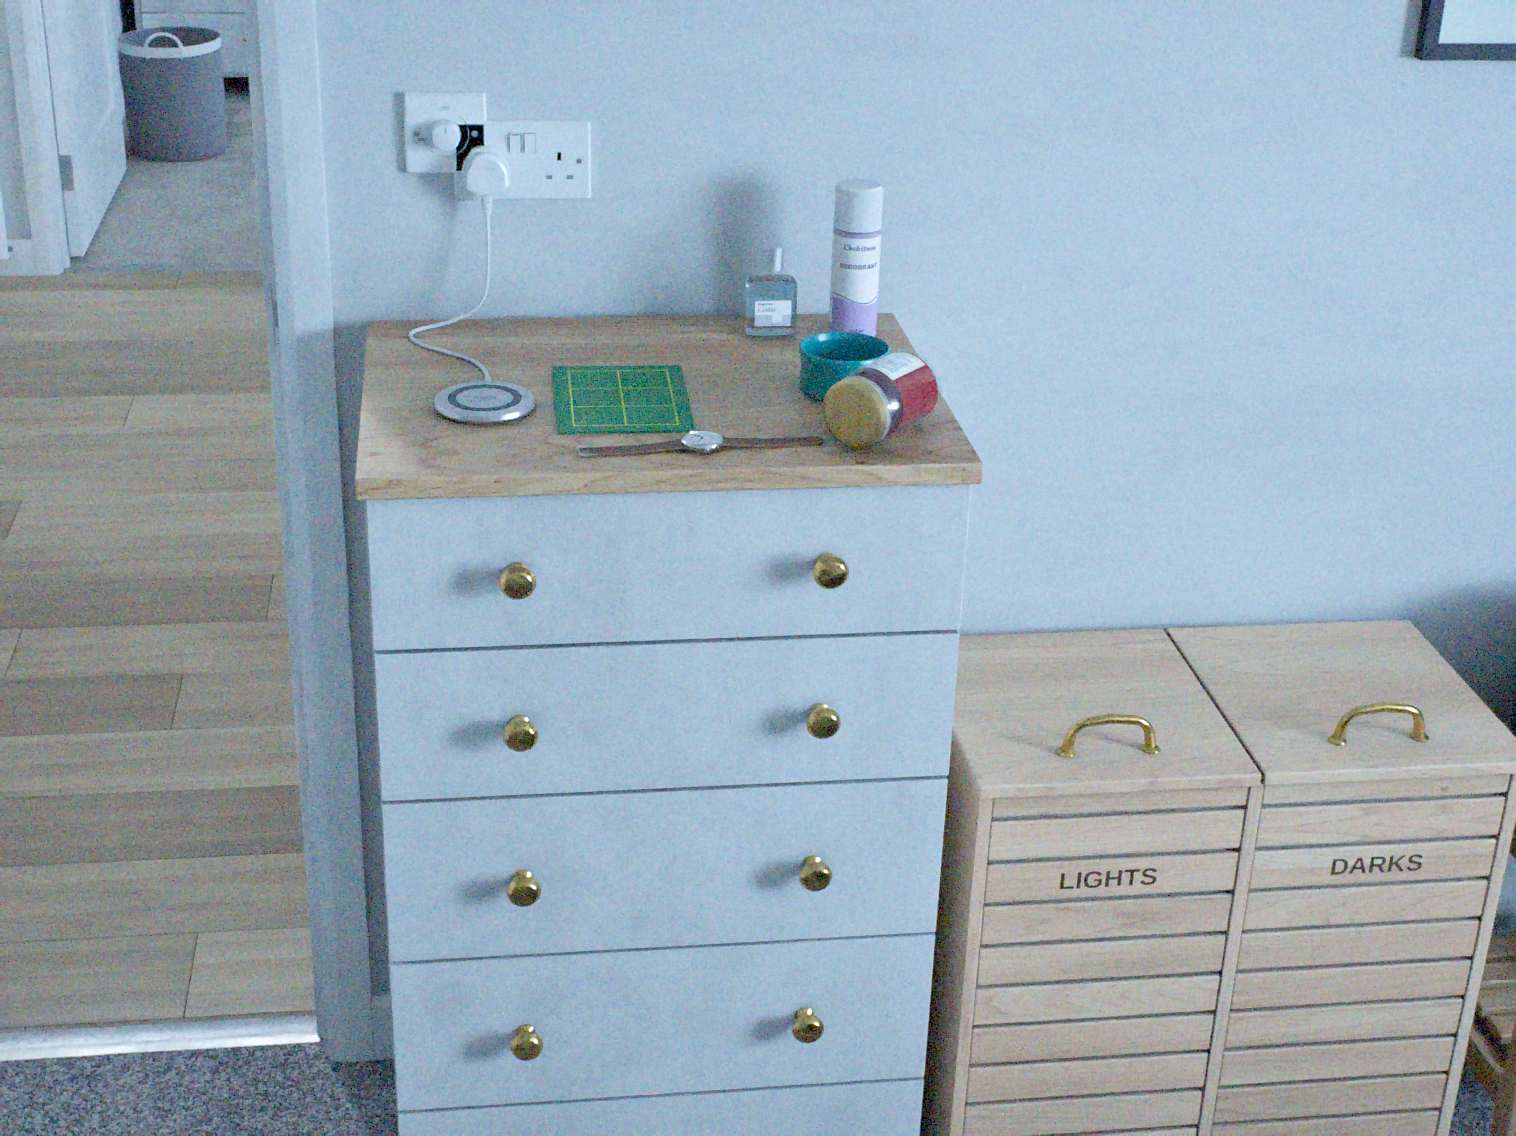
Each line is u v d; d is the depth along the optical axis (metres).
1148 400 2.499
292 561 2.438
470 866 2.115
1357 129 2.390
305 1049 2.751
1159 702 2.428
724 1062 2.263
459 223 2.296
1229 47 2.329
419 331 2.277
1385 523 2.614
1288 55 2.342
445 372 2.166
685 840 2.137
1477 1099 2.732
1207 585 2.617
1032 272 2.410
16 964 2.894
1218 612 2.636
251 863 3.133
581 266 2.335
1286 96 2.362
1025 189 2.367
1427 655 2.554
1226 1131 2.521
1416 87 2.378
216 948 2.941
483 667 2.022
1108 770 2.287
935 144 2.330
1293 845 2.366
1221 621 2.642
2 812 3.237
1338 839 2.358
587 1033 2.223
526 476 1.934
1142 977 2.411
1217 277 2.443
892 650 2.075
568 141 2.265
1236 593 2.628
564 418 2.054
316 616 2.456
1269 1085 2.503
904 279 2.393
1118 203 2.389
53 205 5.524
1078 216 2.389
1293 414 2.532
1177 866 2.344
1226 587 2.622
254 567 4.035
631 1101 2.269
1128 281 2.431
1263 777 2.298
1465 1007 2.486
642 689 2.056
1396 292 2.482
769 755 2.107
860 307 2.275
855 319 2.279
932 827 2.171
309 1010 2.826
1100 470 2.529
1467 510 2.622
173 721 3.503
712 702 2.073
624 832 2.123
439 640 2.004
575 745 2.073
